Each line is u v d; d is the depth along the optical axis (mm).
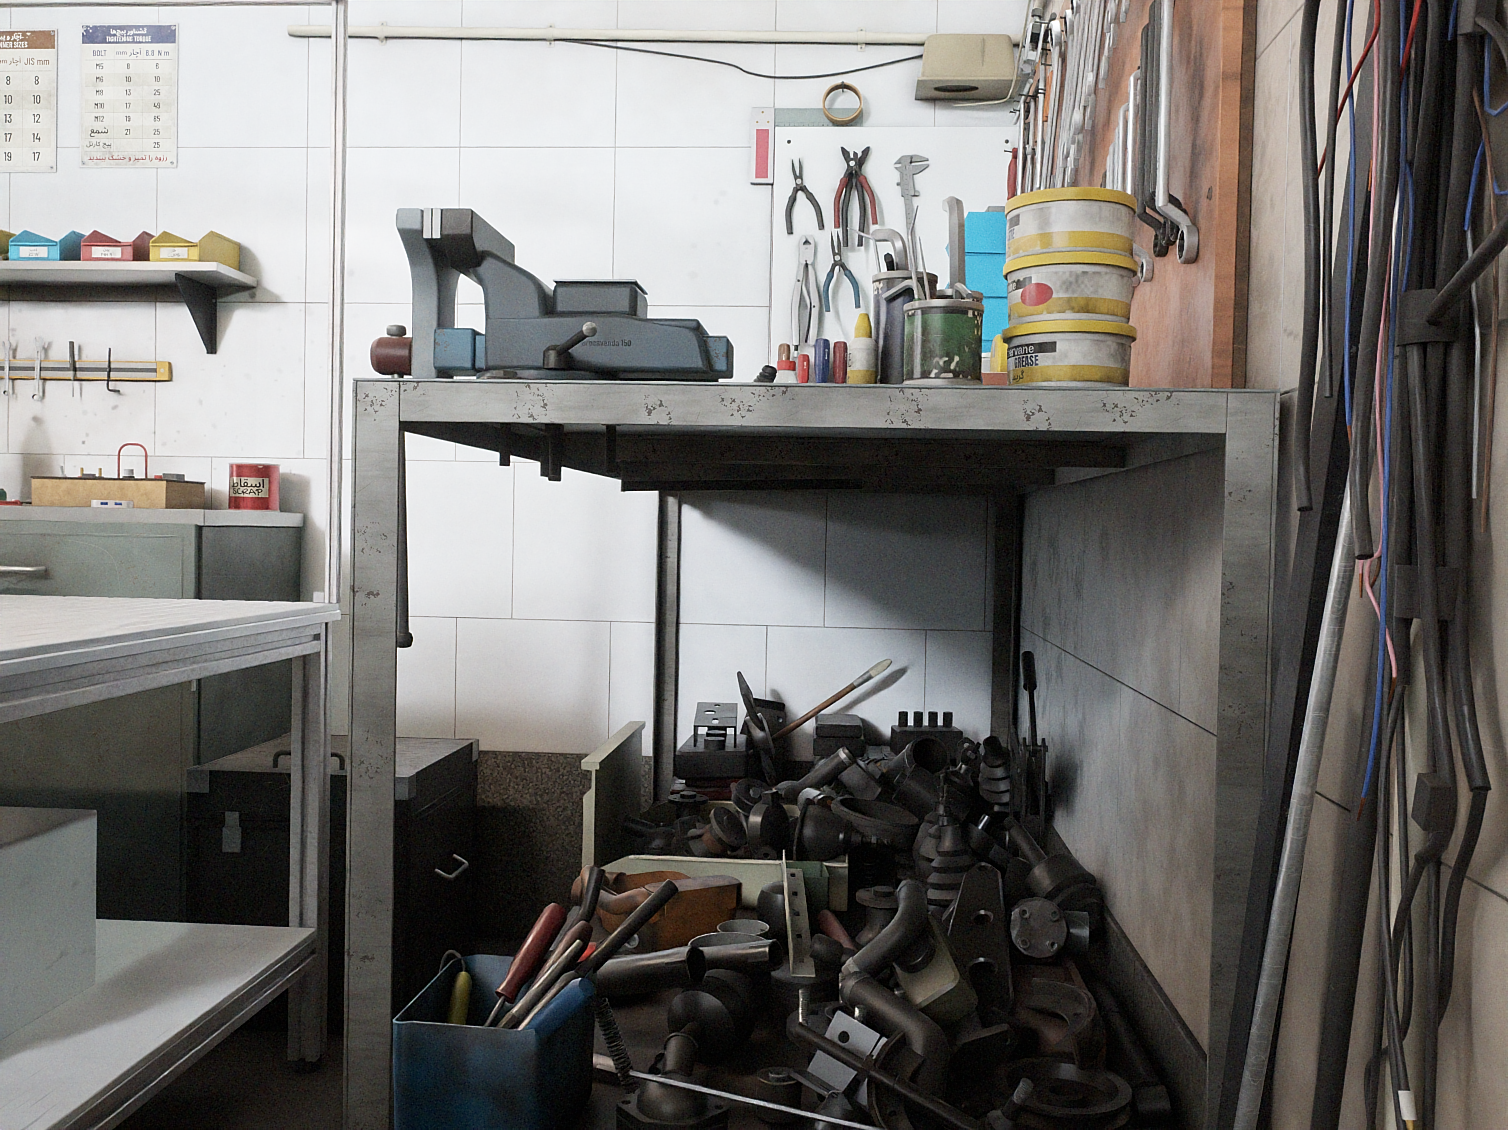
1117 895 1663
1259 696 1032
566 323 1210
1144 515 1558
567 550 2805
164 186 2851
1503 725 688
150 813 2409
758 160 2740
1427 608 699
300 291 2834
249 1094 2035
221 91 2837
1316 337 777
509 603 2817
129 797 2412
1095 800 1828
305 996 2123
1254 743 1033
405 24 2804
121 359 2867
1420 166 717
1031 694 1968
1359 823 799
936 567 2748
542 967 1350
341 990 2277
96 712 2412
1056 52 1997
